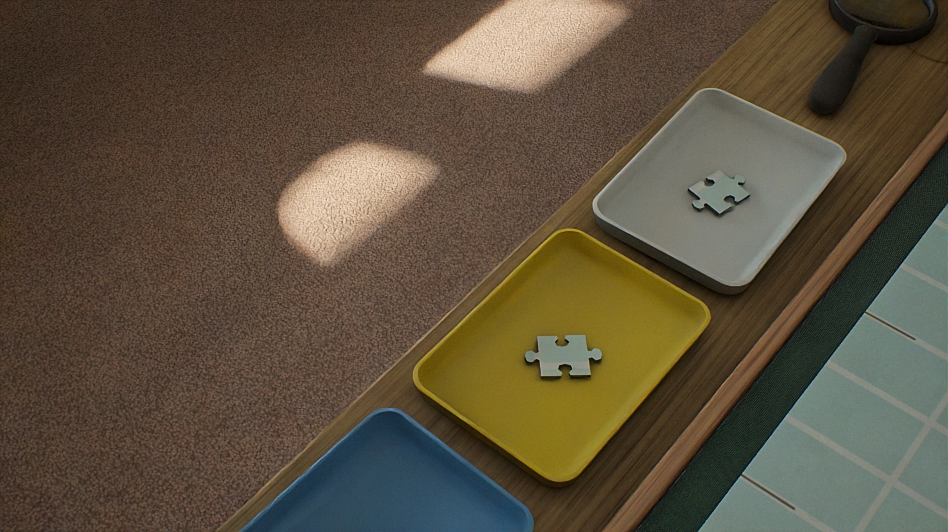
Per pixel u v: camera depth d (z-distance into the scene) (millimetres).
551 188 1271
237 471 1039
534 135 1326
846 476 519
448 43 1432
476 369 562
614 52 1423
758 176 649
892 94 698
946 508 509
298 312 1157
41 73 1391
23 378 1103
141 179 1276
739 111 674
